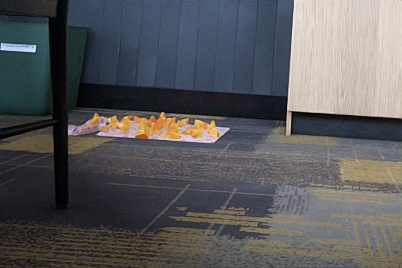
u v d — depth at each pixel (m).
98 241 0.974
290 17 2.753
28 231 1.002
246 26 2.756
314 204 1.288
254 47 2.747
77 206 1.164
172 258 0.919
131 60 2.759
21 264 0.859
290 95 2.251
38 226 1.031
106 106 2.730
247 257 0.943
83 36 2.661
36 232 0.999
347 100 2.242
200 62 2.747
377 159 1.874
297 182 1.487
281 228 1.104
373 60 2.254
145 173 1.483
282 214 1.196
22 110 2.374
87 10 2.789
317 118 2.307
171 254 0.936
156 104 2.723
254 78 2.732
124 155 1.692
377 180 1.568
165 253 0.939
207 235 1.038
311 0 2.284
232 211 1.196
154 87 2.745
